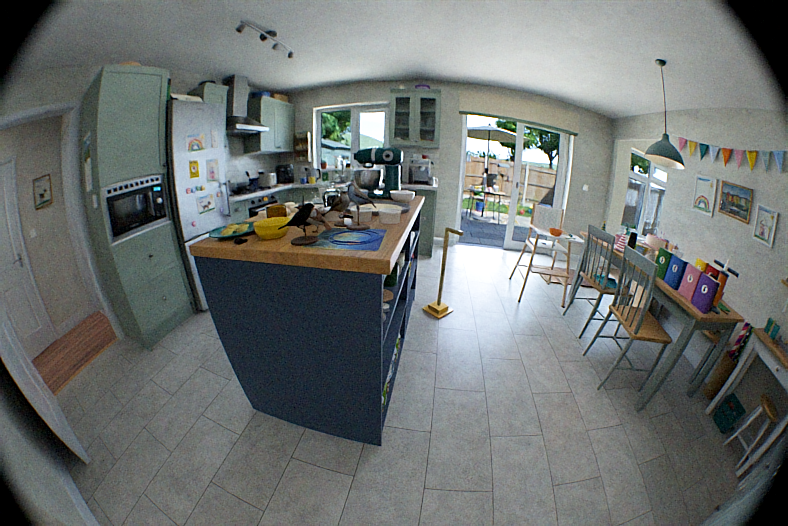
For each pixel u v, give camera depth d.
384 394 1.043
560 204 3.180
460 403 1.209
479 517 0.634
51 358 0.724
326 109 3.223
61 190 0.898
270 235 0.730
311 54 1.835
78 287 1.314
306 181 3.399
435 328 1.840
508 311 2.051
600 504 0.509
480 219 5.569
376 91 2.903
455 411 1.162
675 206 1.391
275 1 0.843
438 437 1.023
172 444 0.753
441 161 3.190
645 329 0.968
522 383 1.301
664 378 0.758
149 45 0.694
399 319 1.252
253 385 0.976
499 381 1.335
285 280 0.677
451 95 2.755
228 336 0.860
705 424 0.504
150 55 0.823
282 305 0.719
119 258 1.009
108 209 0.882
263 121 2.569
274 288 0.698
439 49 1.761
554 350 1.546
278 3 0.875
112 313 1.236
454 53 1.808
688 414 0.665
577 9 0.605
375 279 0.620
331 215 0.957
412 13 1.162
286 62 1.930
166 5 0.413
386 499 0.740
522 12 0.879
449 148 3.090
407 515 0.673
